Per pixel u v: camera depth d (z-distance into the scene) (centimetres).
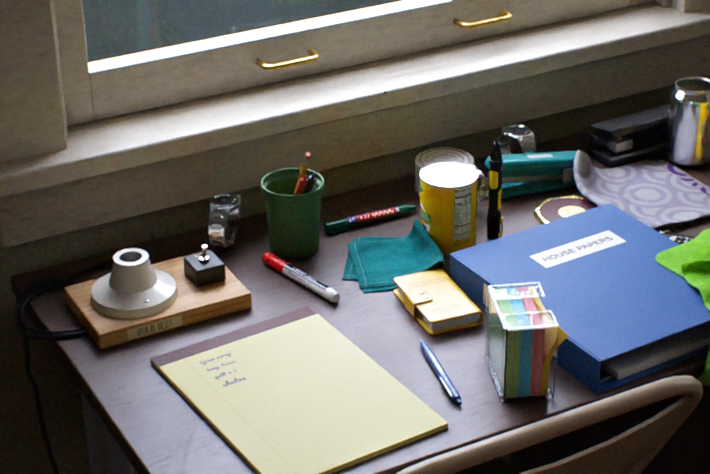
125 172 202.9
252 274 198.6
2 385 209.7
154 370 179.0
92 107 203.2
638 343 174.7
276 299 193.0
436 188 198.2
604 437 228.0
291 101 209.7
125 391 175.2
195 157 207.2
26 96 191.3
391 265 199.4
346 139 218.0
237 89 212.7
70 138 199.7
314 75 217.9
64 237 204.7
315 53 213.9
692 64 244.5
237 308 190.1
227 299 188.9
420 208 202.5
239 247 205.0
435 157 218.4
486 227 209.3
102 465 195.7
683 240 203.2
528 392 172.6
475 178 199.9
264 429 167.2
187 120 204.4
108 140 199.1
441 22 224.6
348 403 171.5
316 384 174.8
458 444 165.7
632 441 174.2
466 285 192.2
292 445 164.6
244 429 167.3
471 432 167.6
